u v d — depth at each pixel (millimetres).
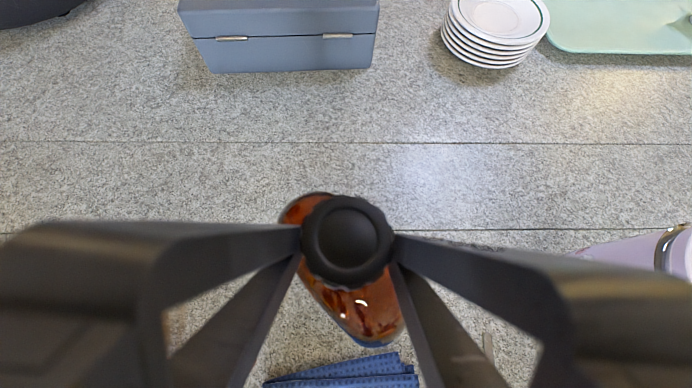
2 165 315
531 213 314
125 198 304
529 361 255
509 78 398
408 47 417
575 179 335
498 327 265
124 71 378
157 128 342
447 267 54
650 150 356
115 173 316
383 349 254
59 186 307
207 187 313
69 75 371
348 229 80
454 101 377
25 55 383
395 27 434
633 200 326
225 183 316
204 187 313
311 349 252
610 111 380
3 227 287
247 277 275
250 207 305
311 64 377
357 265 78
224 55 352
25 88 360
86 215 295
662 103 390
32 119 341
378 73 393
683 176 342
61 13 390
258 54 355
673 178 340
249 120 352
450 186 325
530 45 356
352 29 333
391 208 311
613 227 312
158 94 364
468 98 380
